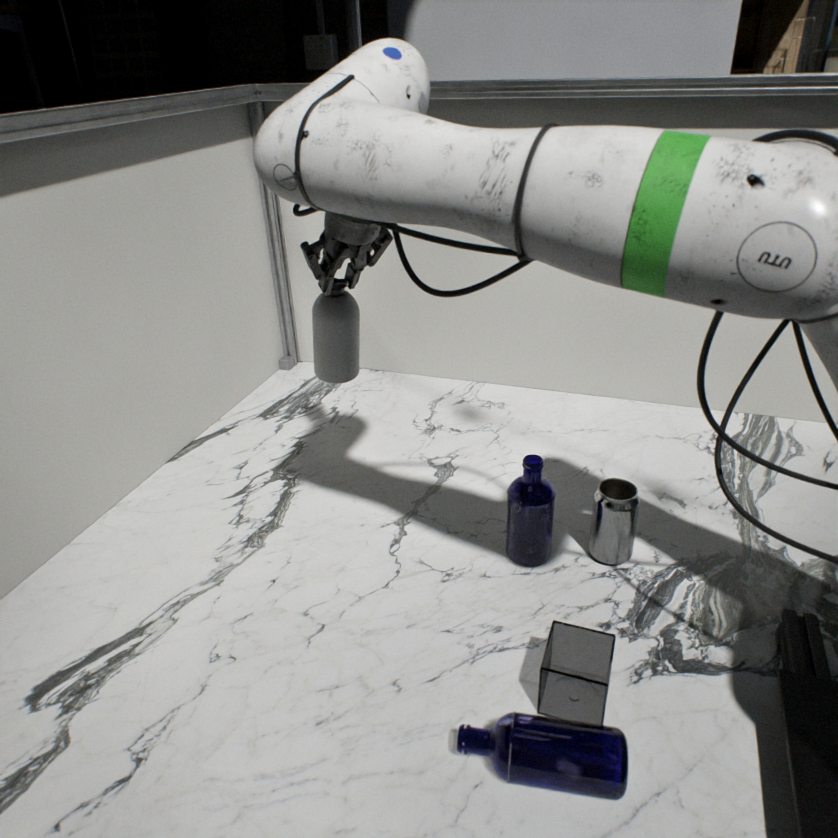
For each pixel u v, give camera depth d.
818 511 1.124
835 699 0.756
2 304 0.947
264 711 0.821
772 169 0.462
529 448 1.326
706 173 0.474
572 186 0.511
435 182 0.575
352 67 0.674
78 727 0.810
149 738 0.794
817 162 0.461
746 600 0.954
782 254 0.457
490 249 0.643
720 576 0.998
